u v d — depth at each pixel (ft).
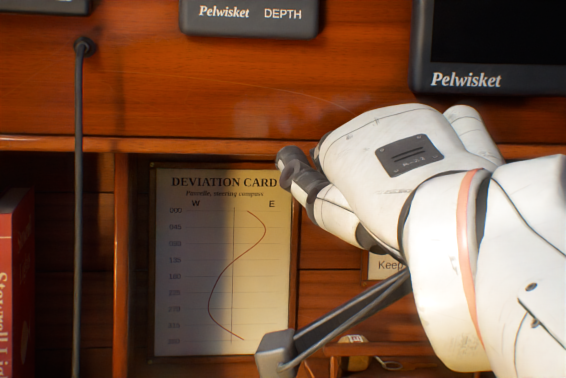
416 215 1.189
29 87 2.248
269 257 3.241
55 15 2.175
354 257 3.310
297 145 2.344
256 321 3.269
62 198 3.120
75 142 2.093
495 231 1.104
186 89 2.306
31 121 2.261
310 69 2.346
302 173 2.006
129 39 2.266
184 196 3.161
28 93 2.250
